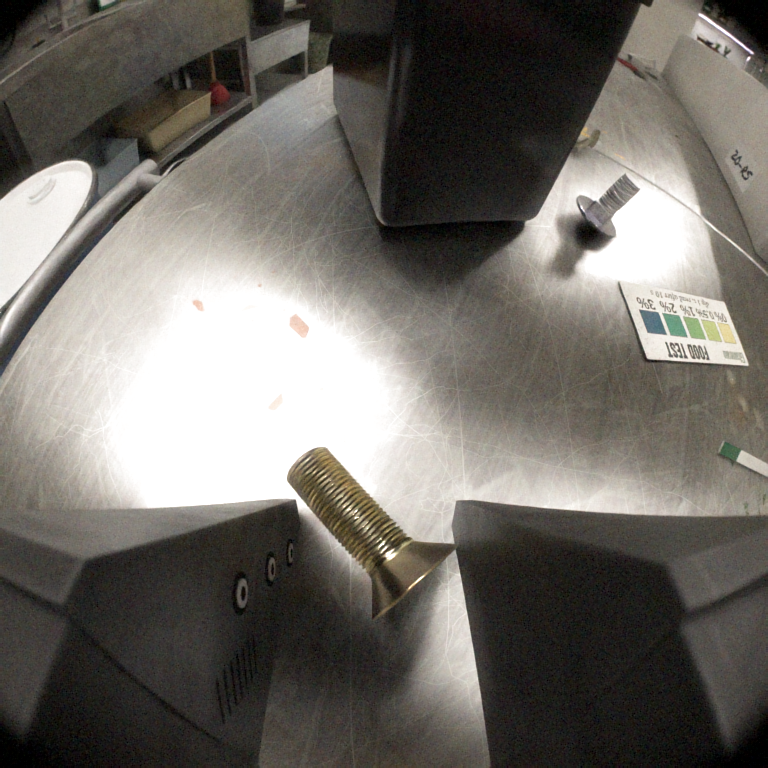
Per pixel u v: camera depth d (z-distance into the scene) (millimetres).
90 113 765
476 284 160
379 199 153
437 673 100
